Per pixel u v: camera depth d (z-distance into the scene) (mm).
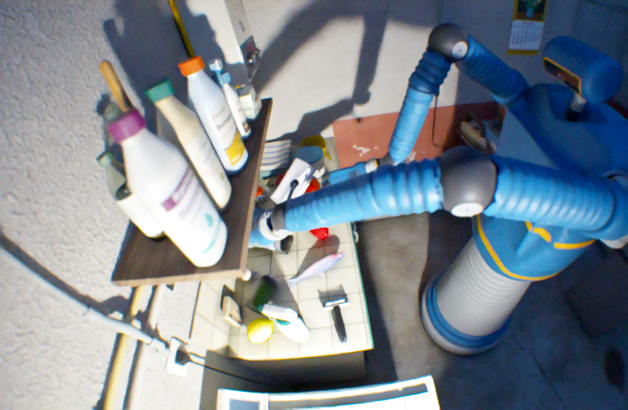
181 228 335
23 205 258
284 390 1256
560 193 329
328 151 1484
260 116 773
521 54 1207
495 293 947
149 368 449
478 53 560
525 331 1318
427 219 2103
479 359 1289
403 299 1674
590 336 1128
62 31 315
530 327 1324
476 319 1102
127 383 377
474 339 1196
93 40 399
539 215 350
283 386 1258
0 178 222
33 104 275
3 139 226
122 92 379
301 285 926
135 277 411
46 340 250
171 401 475
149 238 478
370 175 435
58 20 300
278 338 798
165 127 356
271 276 926
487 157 350
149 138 283
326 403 620
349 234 1050
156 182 283
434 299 1400
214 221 402
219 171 473
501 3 1011
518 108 695
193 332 633
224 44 833
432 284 1521
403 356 1414
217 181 459
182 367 547
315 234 1023
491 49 1205
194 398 559
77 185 369
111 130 242
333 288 897
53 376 240
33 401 194
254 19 1072
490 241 843
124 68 507
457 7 1051
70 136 357
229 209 495
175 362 524
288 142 1492
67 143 350
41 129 294
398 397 589
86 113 396
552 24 1052
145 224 427
